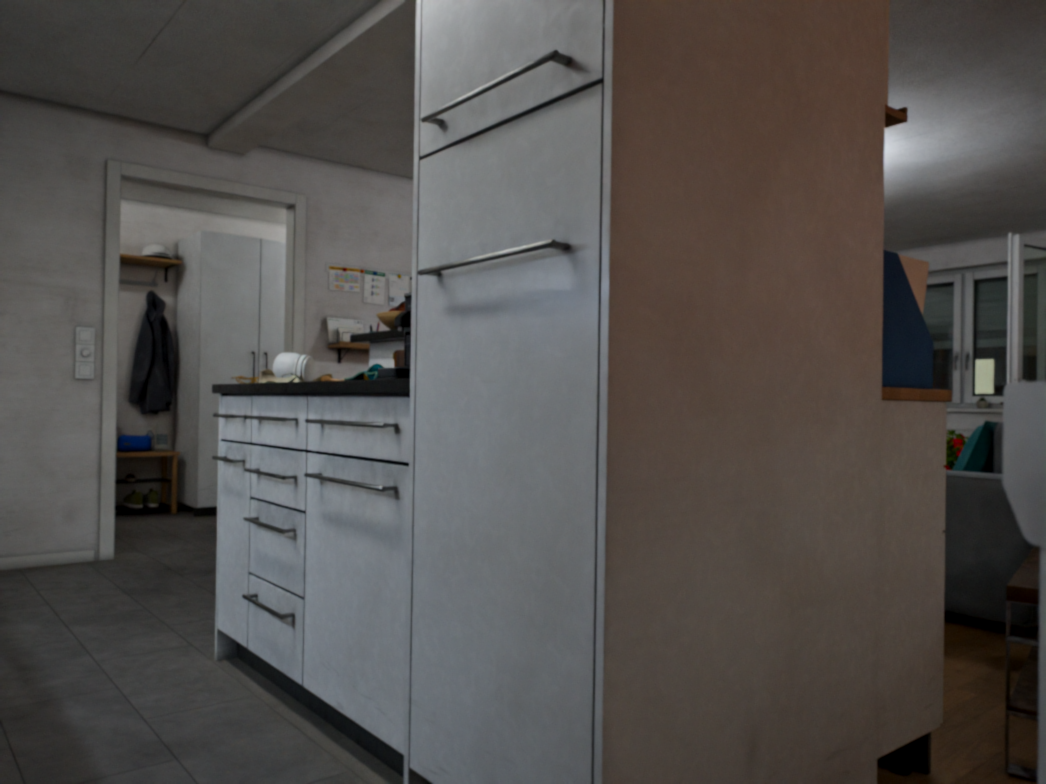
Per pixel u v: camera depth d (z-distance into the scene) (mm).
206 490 5875
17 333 4021
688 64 1338
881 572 1757
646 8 1275
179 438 6196
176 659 2655
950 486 3176
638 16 1264
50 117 4106
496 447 1442
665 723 1309
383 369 1985
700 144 1358
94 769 1860
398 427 1752
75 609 3262
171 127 4466
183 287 6181
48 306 4104
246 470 2347
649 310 1282
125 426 6095
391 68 3631
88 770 1855
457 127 1556
